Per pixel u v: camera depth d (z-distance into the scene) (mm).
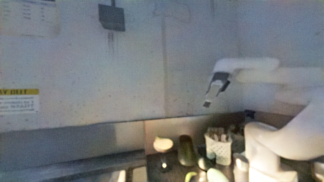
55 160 377
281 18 469
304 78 257
